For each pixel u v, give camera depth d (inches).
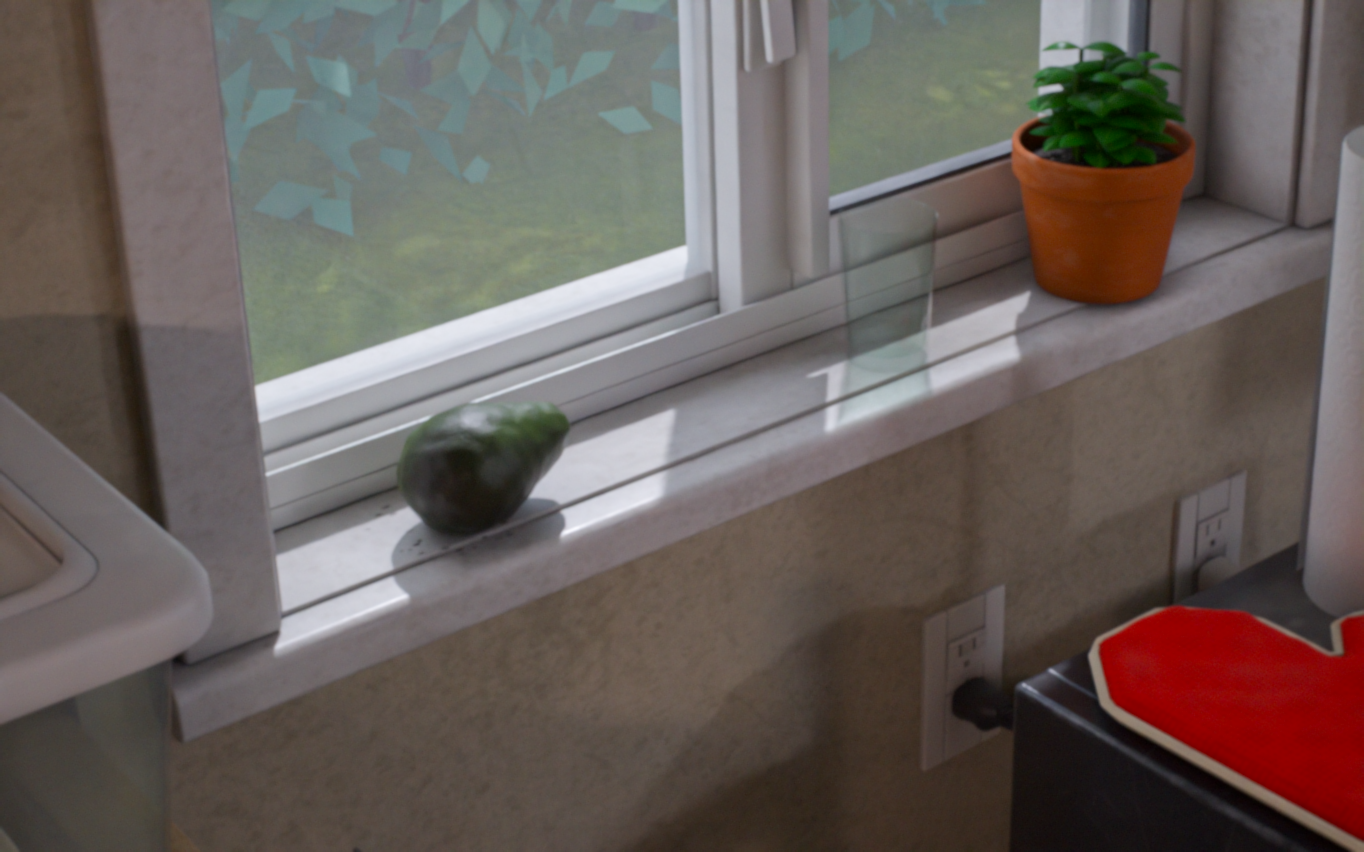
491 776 51.41
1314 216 62.91
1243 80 62.80
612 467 51.50
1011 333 57.41
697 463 51.81
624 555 50.09
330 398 51.02
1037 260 59.13
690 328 54.80
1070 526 61.45
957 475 57.92
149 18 39.82
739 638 54.93
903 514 57.13
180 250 41.71
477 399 53.26
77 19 39.54
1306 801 46.82
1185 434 63.31
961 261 59.93
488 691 50.54
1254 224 63.11
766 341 56.48
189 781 46.30
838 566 56.27
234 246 42.40
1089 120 56.97
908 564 57.86
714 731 55.45
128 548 31.28
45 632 29.38
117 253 41.50
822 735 57.96
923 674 59.45
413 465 47.94
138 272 41.32
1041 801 52.56
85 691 29.43
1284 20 61.07
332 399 51.04
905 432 54.41
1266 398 65.16
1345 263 51.12
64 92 39.83
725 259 55.98
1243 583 55.76
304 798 48.29
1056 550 61.41
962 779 62.13
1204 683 50.42
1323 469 53.42
